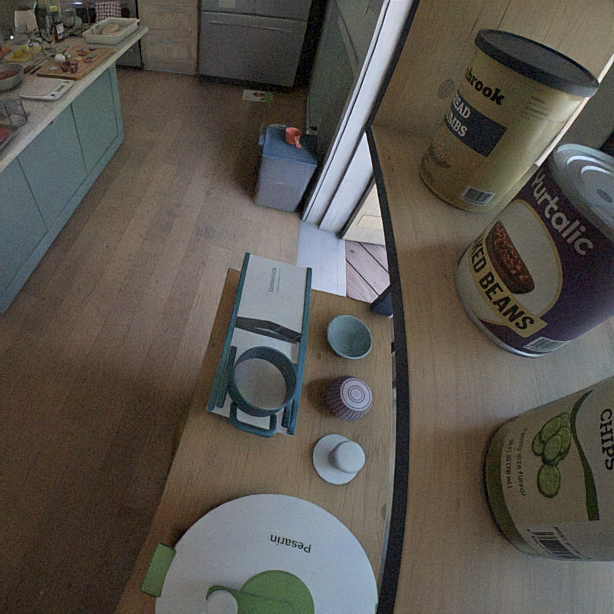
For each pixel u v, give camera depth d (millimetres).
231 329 526
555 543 69
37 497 1044
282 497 322
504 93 190
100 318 1582
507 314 163
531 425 109
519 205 162
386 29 1065
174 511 416
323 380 534
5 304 1620
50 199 1842
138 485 1067
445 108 314
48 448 1176
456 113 239
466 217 255
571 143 146
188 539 300
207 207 2052
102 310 1612
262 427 425
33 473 1107
